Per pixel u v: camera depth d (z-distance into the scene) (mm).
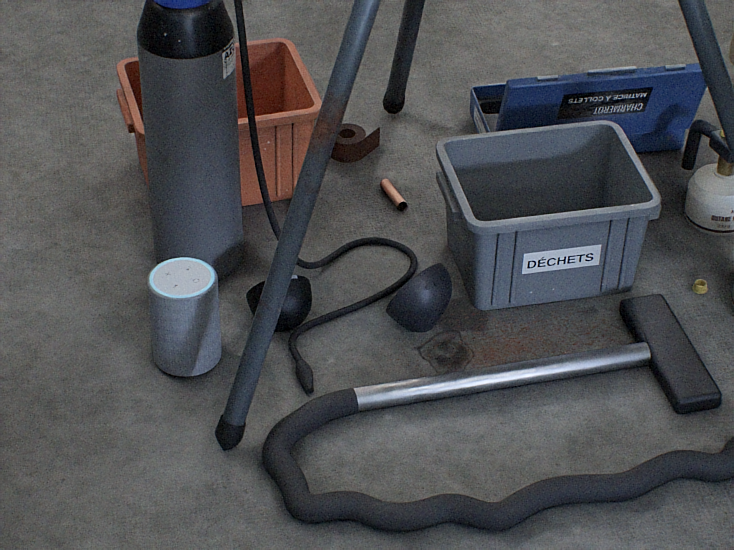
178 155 2584
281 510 2354
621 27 3363
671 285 2742
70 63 3242
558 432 2478
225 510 2353
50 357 2594
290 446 2420
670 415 2508
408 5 2833
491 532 2326
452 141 2731
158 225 2693
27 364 2581
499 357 2602
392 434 2472
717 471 2382
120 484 2390
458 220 2622
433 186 2945
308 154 2279
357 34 2216
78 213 2876
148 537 2313
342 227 2853
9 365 2579
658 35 3341
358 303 2683
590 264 2664
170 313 2483
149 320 2663
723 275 2763
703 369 2541
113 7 3405
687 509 2363
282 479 2356
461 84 3197
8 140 3041
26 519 2337
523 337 2640
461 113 3122
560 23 3373
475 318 2674
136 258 2783
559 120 2900
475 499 2324
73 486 2386
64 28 3341
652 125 2958
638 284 2743
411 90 3180
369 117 3109
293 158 2849
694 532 2330
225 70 2529
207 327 2516
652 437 2472
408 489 2387
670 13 3407
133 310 2682
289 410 2509
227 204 2666
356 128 3012
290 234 2312
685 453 2393
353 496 2324
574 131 2767
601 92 2847
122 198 2910
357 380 2561
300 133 2825
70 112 3112
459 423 2491
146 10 2488
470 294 2698
